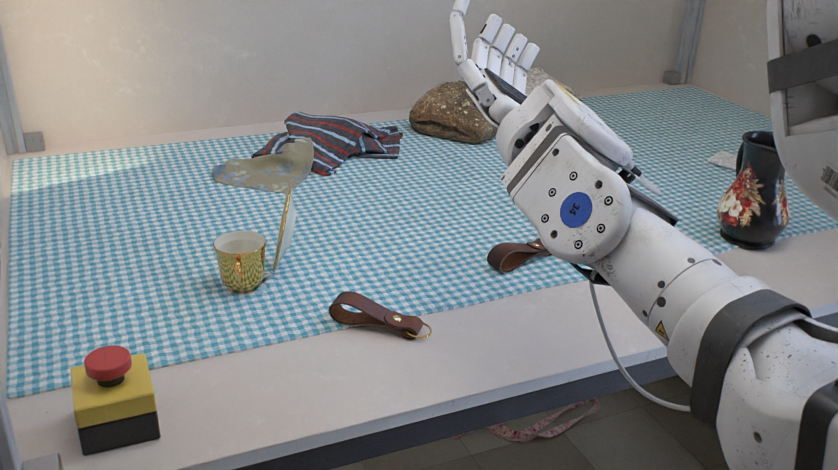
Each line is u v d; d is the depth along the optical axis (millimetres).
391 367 867
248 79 1500
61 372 834
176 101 1464
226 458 738
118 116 1434
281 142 1384
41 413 781
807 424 472
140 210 1180
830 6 421
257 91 1517
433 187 1293
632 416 2072
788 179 1377
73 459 727
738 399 532
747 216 1112
